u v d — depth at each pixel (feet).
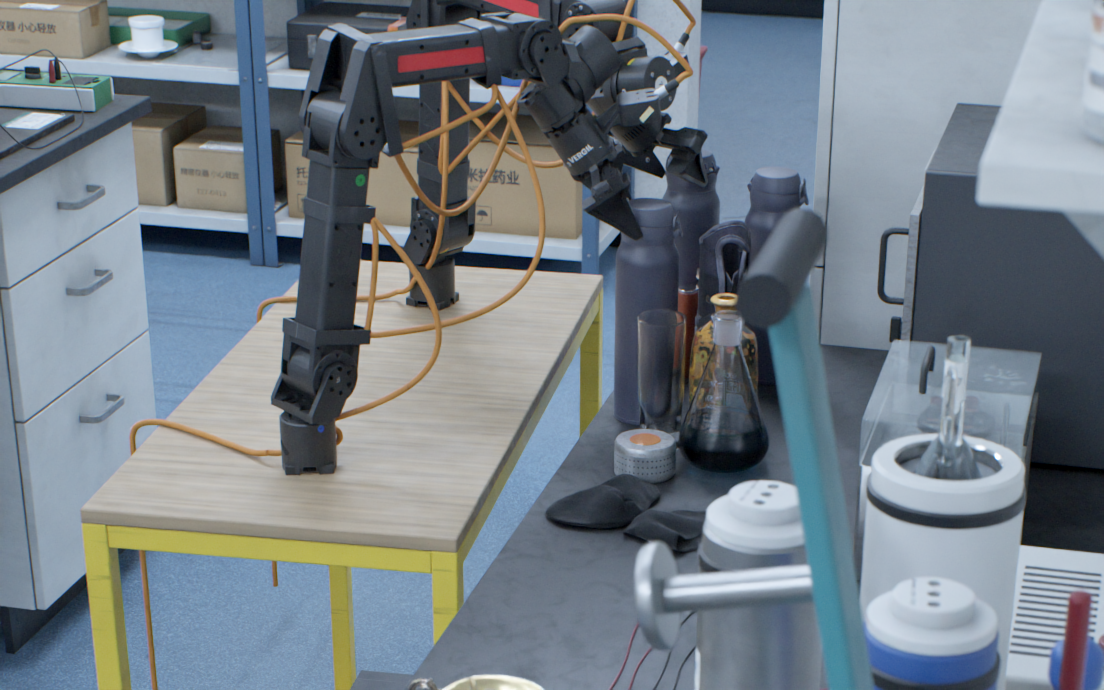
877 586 5.668
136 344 13.398
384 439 8.406
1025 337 8.256
